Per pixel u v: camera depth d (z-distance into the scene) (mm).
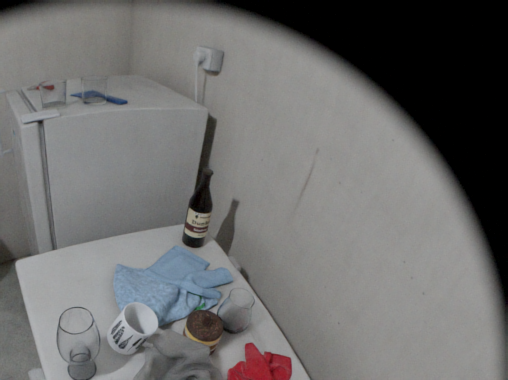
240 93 735
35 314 864
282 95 603
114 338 773
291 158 710
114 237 1011
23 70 1076
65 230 1104
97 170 936
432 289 470
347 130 494
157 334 847
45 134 769
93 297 895
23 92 922
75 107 776
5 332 1862
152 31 887
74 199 1006
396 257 539
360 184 546
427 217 414
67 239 1142
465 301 392
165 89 924
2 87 1122
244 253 1103
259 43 534
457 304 415
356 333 739
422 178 379
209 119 937
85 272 937
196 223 916
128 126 824
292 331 999
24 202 1231
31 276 926
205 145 1035
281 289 985
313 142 610
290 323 997
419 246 465
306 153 652
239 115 798
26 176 879
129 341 753
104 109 764
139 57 1089
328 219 693
